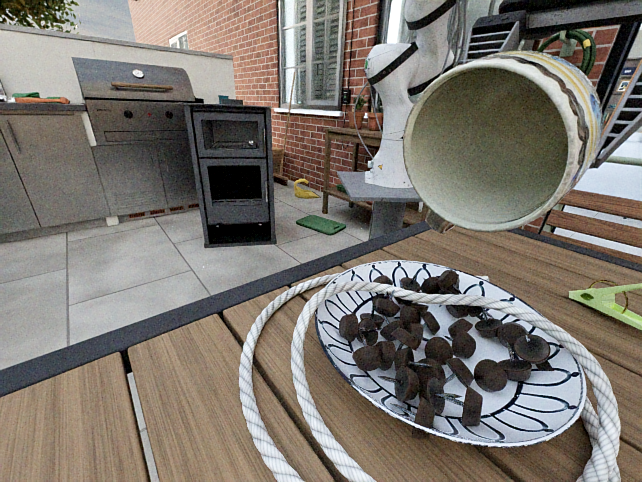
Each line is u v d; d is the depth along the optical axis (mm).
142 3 7435
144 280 1655
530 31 232
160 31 6835
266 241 2118
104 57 2405
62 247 1978
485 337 287
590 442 207
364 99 2644
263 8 3497
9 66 2108
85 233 2193
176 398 226
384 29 2345
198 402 224
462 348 250
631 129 150
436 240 519
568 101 112
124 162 2228
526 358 233
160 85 2191
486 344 279
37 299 1467
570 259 470
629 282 411
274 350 274
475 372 231
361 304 320
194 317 311
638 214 663
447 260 451
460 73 138
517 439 173
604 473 174
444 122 190
